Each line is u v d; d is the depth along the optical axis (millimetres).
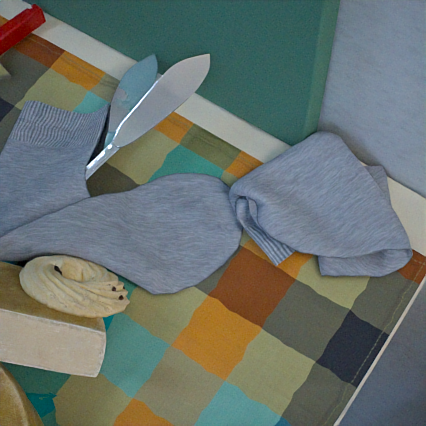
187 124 469
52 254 410
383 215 419
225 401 395
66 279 378
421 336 643
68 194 426
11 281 388
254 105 443
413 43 341
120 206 435
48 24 509
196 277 424
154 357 407
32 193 433
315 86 392
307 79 385
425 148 407
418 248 430
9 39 491
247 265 428
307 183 432
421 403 811
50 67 492
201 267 426
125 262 408
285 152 437
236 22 381
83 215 421
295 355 405
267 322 413
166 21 422
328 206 427
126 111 453
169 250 431
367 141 438
